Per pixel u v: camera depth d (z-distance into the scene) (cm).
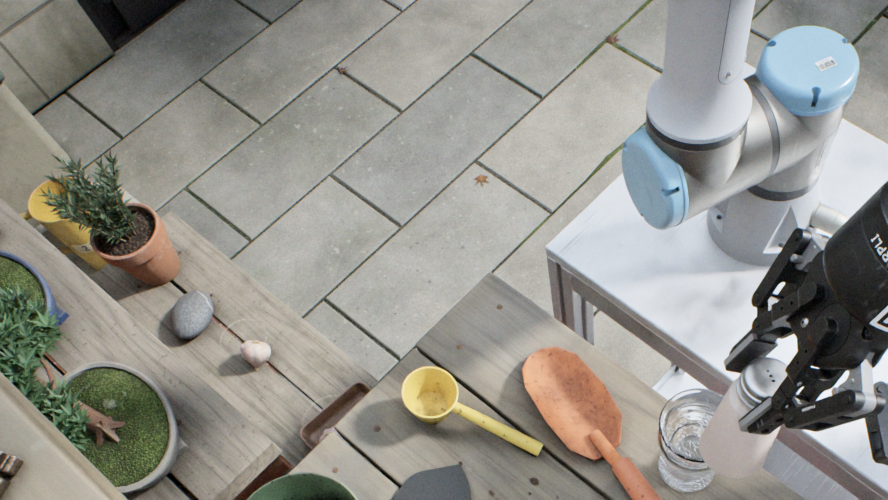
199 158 202.4
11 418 25.4
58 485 24.4
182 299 130.8
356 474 75.4
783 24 210.6
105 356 86.0
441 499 73.5
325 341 131.1
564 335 80.0
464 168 197.7
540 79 207.1
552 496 73.7
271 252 190.3
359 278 186.3
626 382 77.7
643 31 211.9
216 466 80.5
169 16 222.2
